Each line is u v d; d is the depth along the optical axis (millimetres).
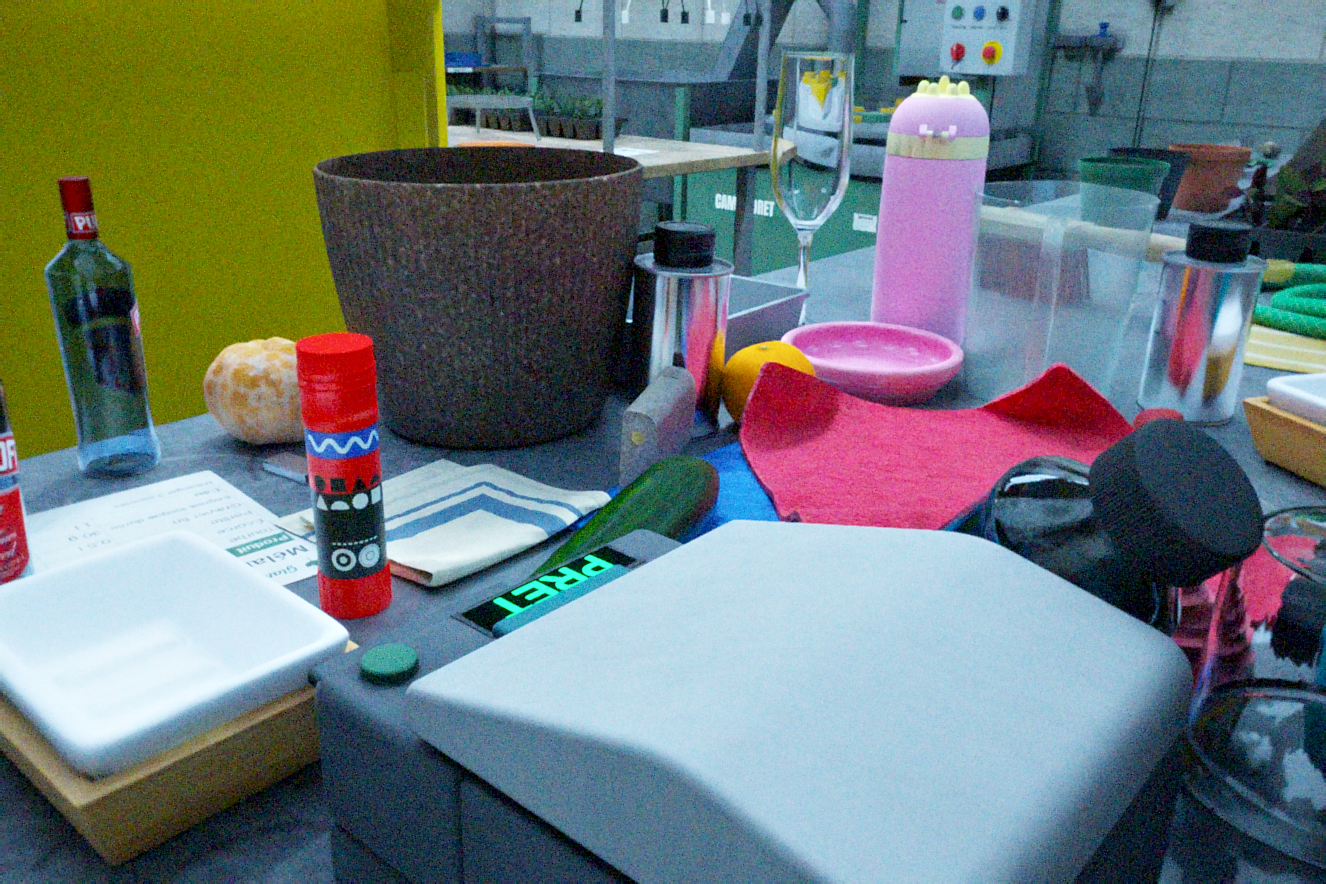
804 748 205
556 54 5722
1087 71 4014
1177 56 3808
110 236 1552
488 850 245
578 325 614
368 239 581
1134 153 1518
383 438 652
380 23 1515
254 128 1534
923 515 520
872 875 182
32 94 1468
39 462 607
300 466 593
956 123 758
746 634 246
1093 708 231
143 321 1603
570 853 226
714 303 630
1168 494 265
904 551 282
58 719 308
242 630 383
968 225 787
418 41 1465
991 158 3899
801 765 201
